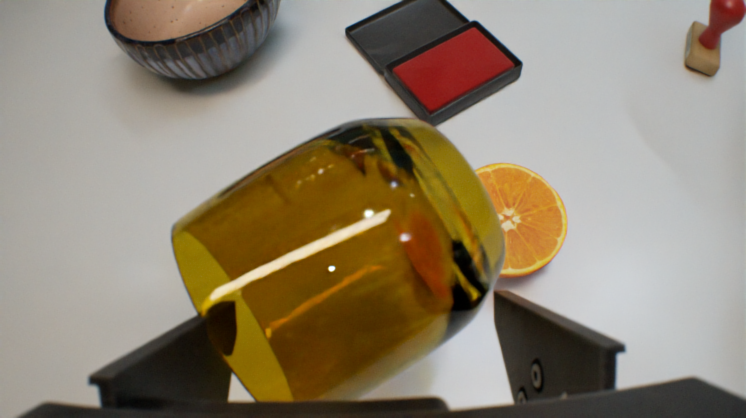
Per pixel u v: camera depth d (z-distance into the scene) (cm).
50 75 40.9
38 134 37.8
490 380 28.0
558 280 30.5
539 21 40.4
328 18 41.4
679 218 31.9
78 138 37.2
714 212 31.9
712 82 37.1
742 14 32.0
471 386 27.9
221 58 34.1
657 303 29.4
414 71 36.5
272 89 38.1
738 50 38.8
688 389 5.8
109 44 42.0
